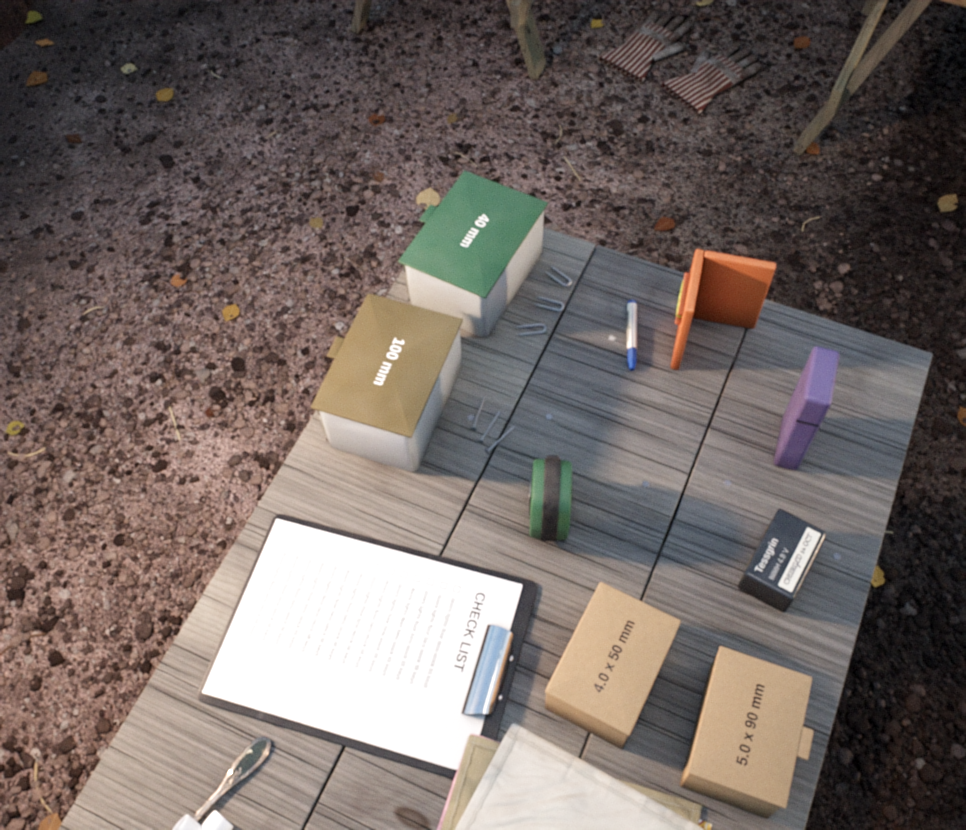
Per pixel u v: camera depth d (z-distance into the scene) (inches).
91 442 84.95
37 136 103.82
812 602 44.93
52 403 87.08
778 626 44.41
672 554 46.29
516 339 52.67
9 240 96.59
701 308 52.15
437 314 48.93
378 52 108.83
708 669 43.53
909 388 50.48
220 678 43.74
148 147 102.47
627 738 41.10
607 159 99.65
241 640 44.58
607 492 47.99
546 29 109.71
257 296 92.37
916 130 100.45
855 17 109.49
